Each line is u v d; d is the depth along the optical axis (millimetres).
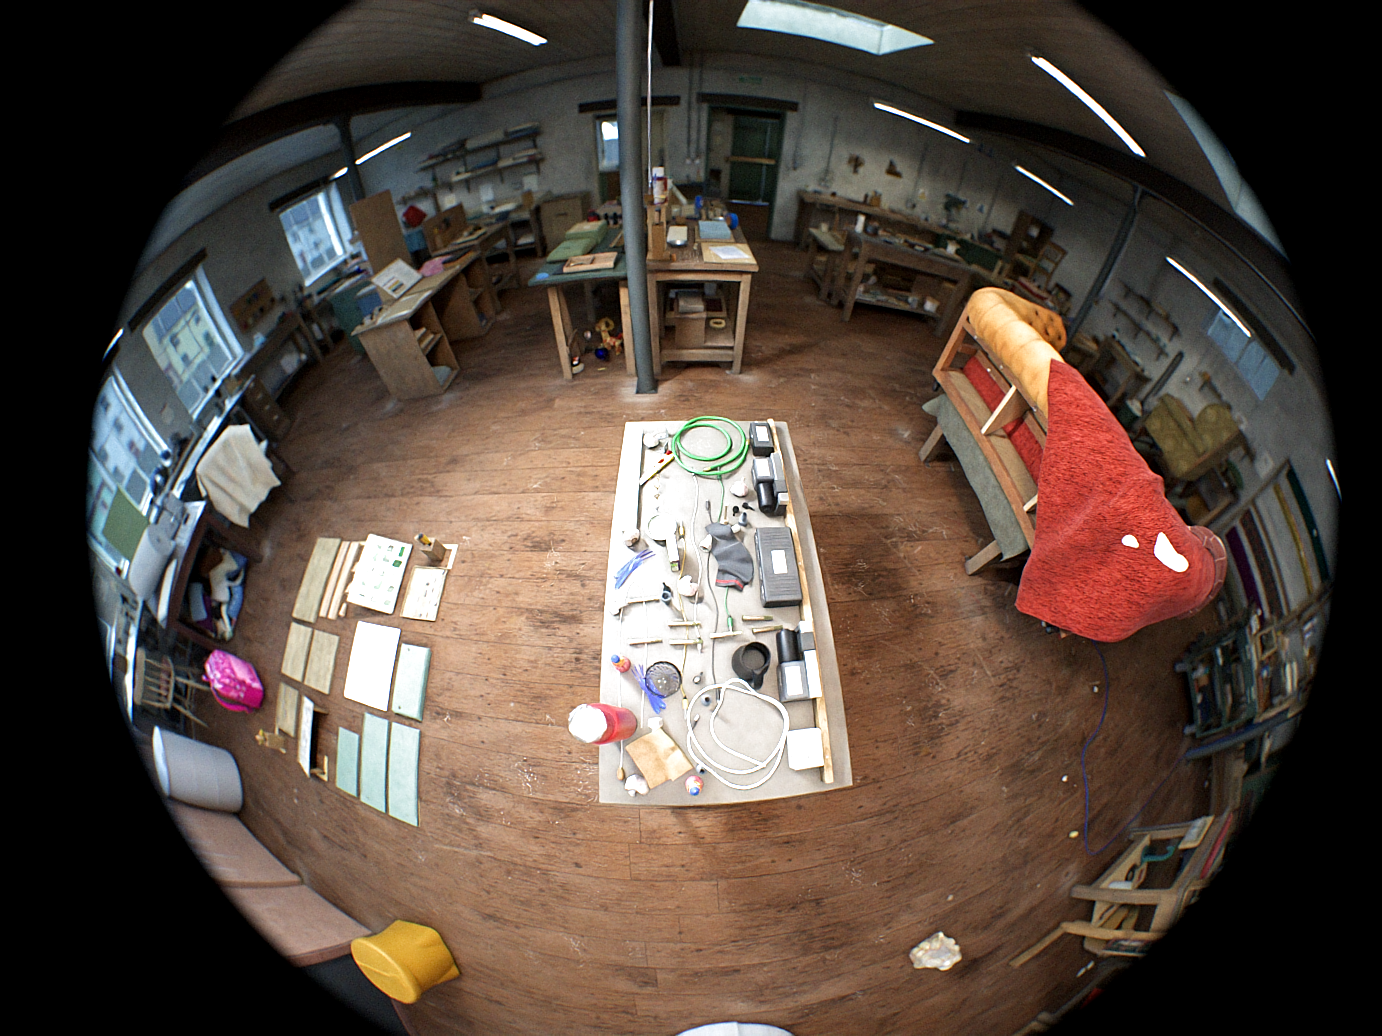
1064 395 909
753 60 2312
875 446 2180
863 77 2349
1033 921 492
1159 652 1281
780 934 751
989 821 954
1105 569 773
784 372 2559
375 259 1676
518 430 2120
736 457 1308
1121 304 2676
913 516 1889
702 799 709
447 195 3333
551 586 1570
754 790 726
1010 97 1187
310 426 2172
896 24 793
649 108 955
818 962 641
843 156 3504
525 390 2349
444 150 2547
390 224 1682
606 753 760
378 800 842
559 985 490
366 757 946
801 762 725
